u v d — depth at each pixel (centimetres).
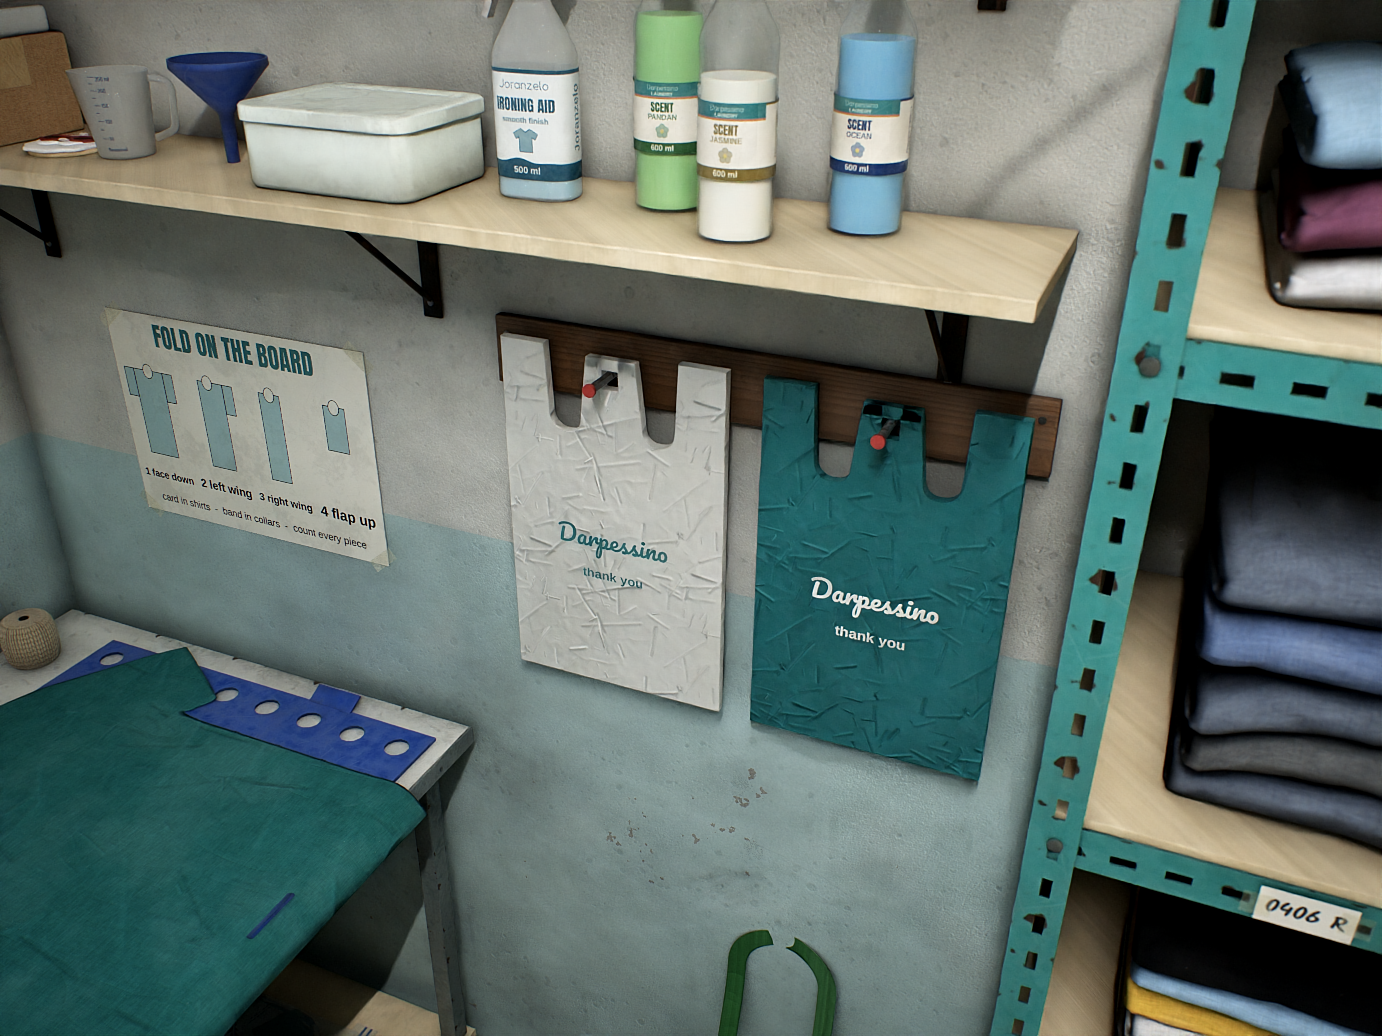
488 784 172.7
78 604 193.8
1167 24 98.4
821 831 151.3
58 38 140.0
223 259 150.0
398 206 113.2
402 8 125.3
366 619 168.0
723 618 139.3
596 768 162.5
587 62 119.8
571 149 113.1
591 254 102.6
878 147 100.6
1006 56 104.3
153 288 156.9
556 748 163.9
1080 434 116.1
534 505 142.0
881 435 115.3
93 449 175.7
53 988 125.6
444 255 136.5
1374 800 82.6
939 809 142.4
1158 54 99.6
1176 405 111.3
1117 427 73.3
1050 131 105.5
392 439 151.6
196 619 183.2
